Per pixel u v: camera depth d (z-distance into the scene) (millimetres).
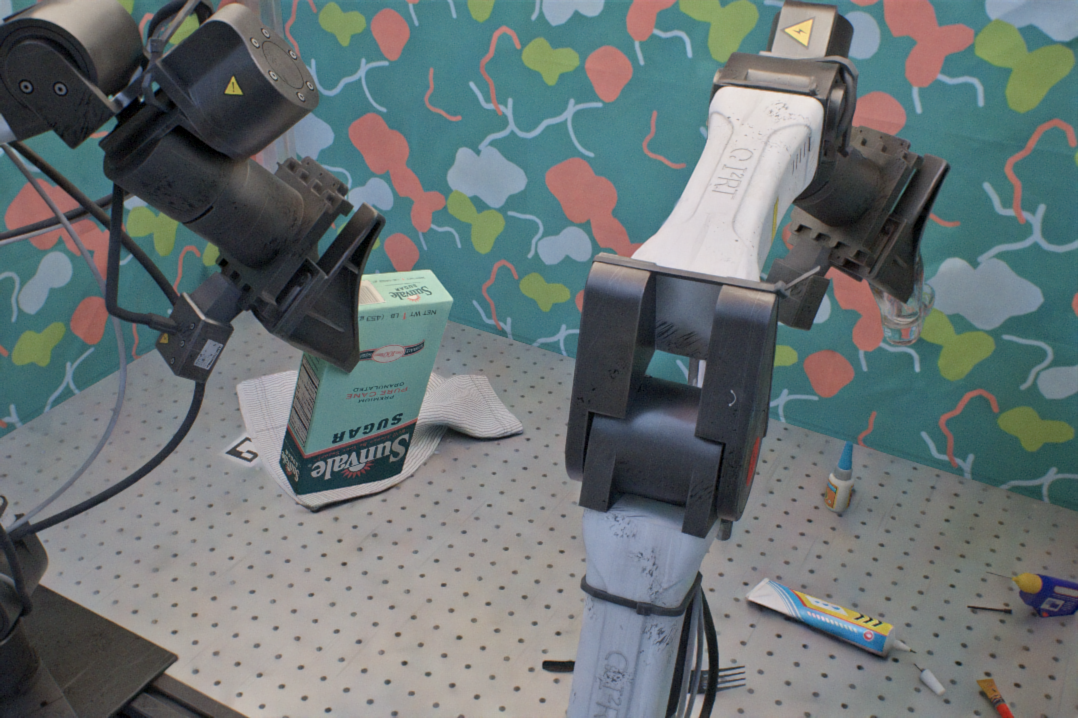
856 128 833
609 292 515
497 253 1396
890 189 775
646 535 541
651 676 554
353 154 1441
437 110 1340
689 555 536
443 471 1205
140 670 887
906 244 819
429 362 789
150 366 1374
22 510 1128
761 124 613
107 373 1350
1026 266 1072
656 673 555
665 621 548
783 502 1166
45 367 1264
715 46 1127
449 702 924
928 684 946
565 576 1060
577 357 529
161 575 1049
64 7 575
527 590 1042
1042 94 994
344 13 1343
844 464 1125
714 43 1126
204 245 1438
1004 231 1067
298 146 1483
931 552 1102
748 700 933
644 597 546
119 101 579
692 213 558
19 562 745
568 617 1017
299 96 590
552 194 1312
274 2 1374
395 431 817
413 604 1023
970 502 1173
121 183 603
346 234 675
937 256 1112
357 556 1078
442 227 1422
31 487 1161
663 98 1183
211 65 578
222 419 1280
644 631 551
